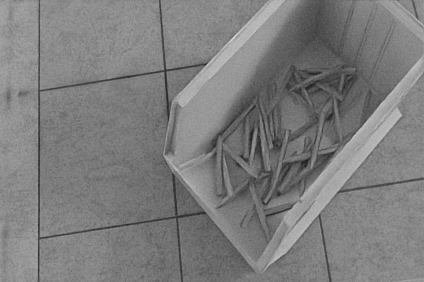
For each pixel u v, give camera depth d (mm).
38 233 1151
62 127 1221
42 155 1203
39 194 1176
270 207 1125
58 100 1243
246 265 1100
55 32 1300
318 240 1106
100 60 1268
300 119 1181
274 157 1158
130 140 1201
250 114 1193
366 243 1098
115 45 1278
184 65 1250
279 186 1138
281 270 1092
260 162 1157
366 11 1038
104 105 1231
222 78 1002
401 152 1153
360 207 1122
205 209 1071
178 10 1297
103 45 1280
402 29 985
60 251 1133
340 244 1101
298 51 1228
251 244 1073
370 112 1176
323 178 893
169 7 1301
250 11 1284
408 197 1122
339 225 1113
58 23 1307
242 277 1093
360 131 914
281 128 1178
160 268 1109
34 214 1162
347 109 1179
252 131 1168
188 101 952
